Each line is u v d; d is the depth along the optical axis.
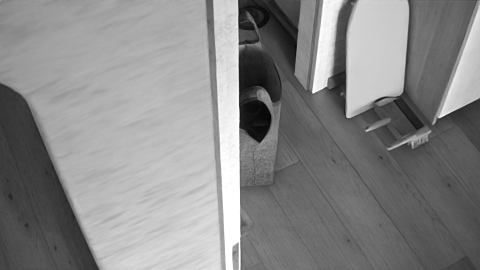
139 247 0.599
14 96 2.963
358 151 2.776
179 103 0.470
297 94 2.950
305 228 2.577
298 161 2.752
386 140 2.806
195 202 0.586
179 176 0.541
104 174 0.490
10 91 2.980
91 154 0.464
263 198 2.655
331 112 2.892
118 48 0.400
